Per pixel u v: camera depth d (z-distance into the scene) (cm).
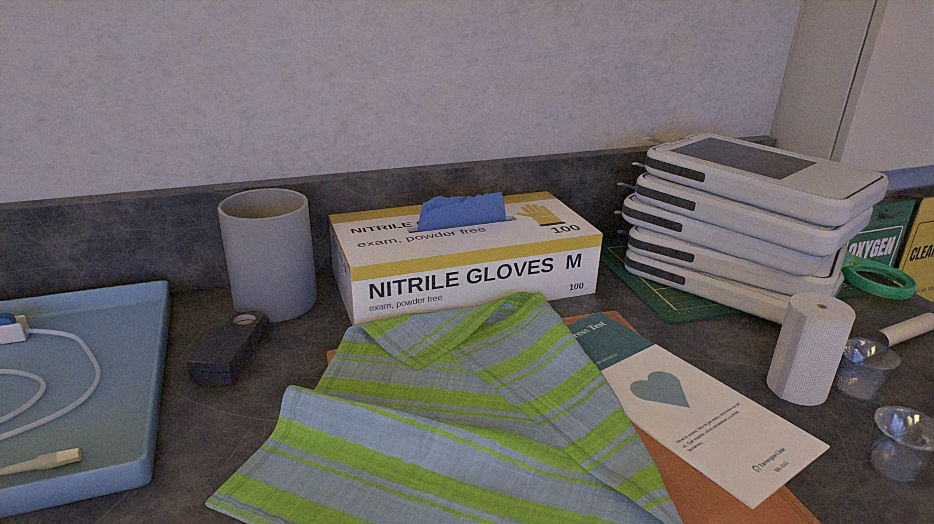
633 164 67.7
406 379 49.5
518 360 51.9
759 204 54.6
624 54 68.4
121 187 56.9
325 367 51.0
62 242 55.5
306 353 52.7
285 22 55.7
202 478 40.3
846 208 50.3
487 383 49.1
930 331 58.1
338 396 43.5
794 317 46.5
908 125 72.5
